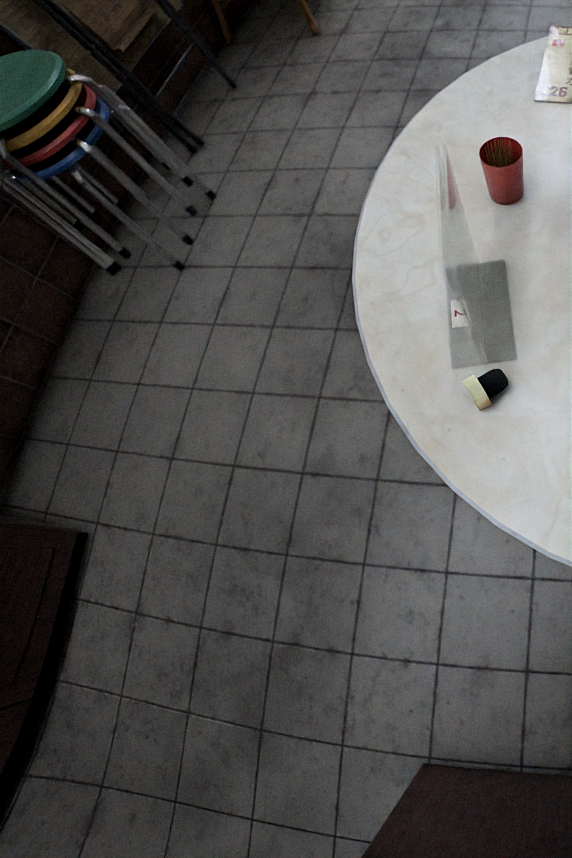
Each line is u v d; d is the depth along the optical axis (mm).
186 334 1221
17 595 790
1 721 755
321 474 1093
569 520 372
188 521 1036
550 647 971
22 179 891
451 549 1041
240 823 801
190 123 1545
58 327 1181
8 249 1009
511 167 434
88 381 1159
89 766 817
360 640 961
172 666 911
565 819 704
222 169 1452
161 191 1419
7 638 767
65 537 912
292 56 1683
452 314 432
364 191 1413
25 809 783
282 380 1178
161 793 809
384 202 485
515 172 444
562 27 605
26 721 821
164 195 1412
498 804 739
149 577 981
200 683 903
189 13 1503
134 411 1132
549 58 577
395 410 401
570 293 448
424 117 534
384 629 972
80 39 1026
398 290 445
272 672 925
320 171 1445
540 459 389
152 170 1086
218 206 1391
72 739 833
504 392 410
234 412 1142
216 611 964
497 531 1058
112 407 1134
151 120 1438
